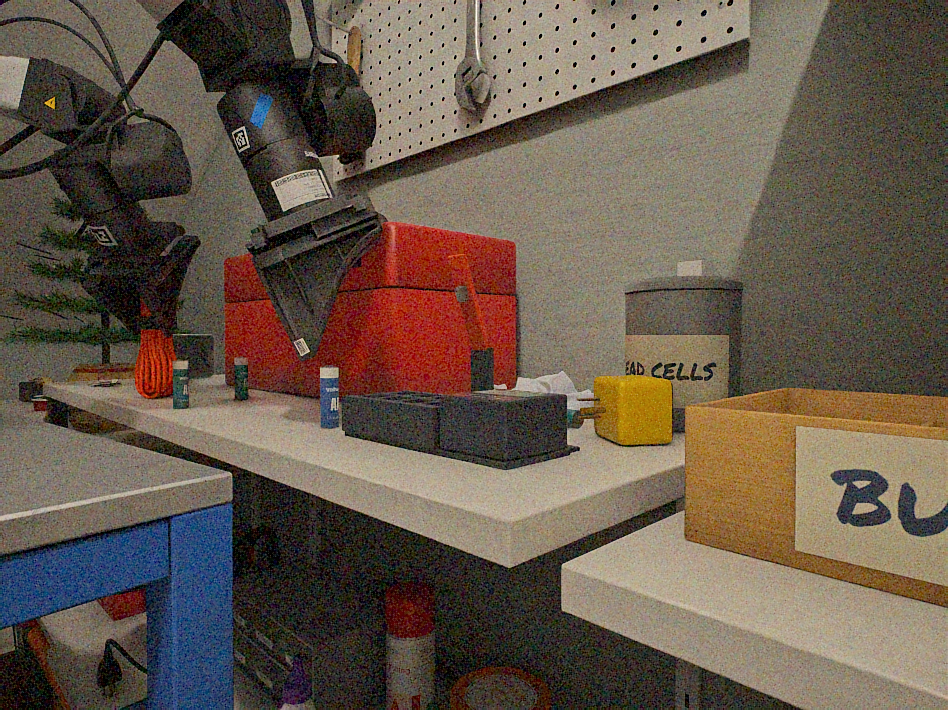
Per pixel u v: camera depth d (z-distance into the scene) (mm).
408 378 609
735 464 256
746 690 585
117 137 592
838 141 521
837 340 523
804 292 542
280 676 860
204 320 1569
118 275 643
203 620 302
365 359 623
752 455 251
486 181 825
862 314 510
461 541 259
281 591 903
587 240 708
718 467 261
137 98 1305
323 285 468
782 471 242
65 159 595
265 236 430
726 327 449
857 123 510
